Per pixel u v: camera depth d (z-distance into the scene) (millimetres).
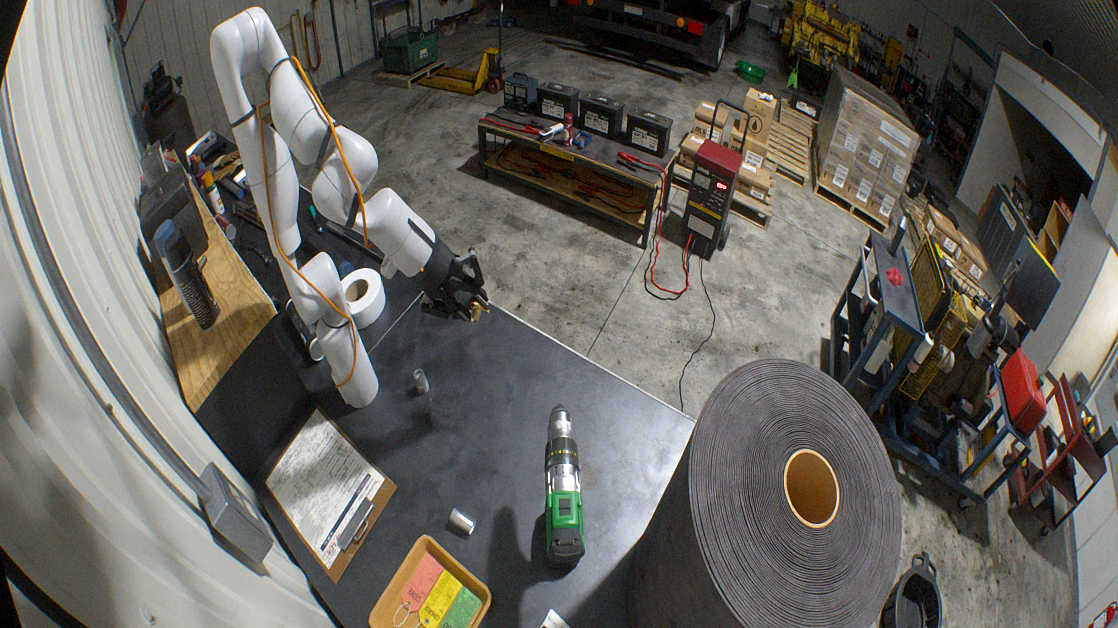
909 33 7648
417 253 561
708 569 322
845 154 3243
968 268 2720
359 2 5247
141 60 2076
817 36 5395
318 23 4712
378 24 5833
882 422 2003
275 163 491
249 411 662
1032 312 1132
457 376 923
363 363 808
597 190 2994
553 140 2839
